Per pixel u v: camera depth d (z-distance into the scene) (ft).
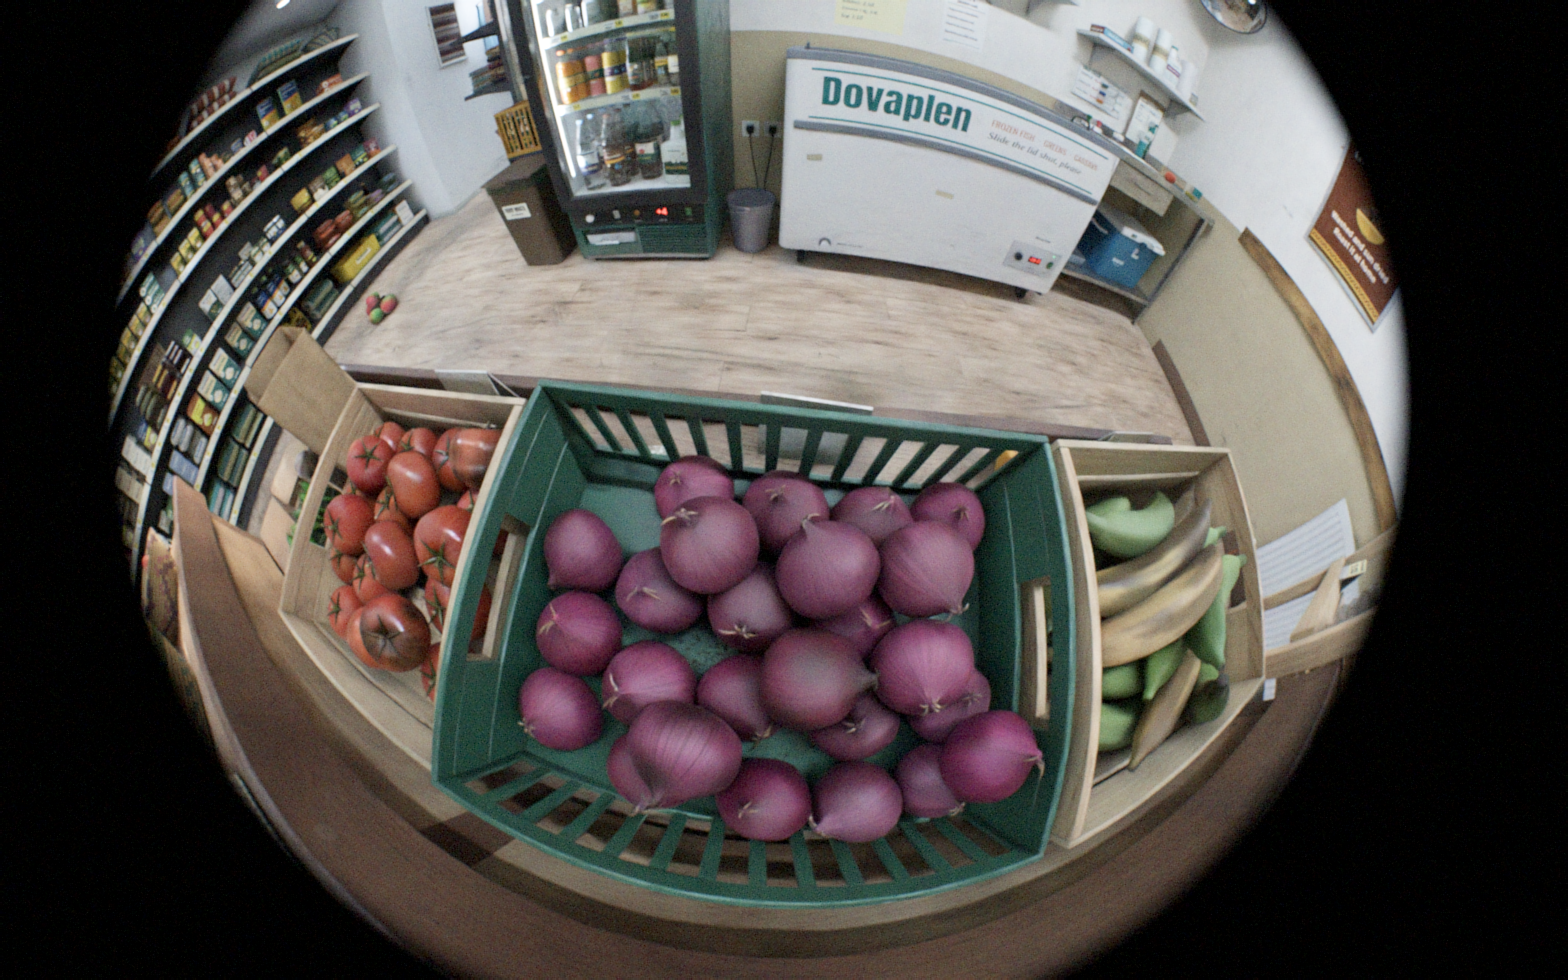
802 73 2.530
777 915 0.201
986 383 3.702
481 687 0.467
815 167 3.404
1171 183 2.293
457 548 0.590
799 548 0.639
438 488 0.785
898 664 0.516
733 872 0.337
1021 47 2.657
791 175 3.523
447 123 5.430
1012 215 3.355
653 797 0.343
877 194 3.564
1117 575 0.561
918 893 0.180
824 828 0.379
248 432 2.216
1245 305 1.950
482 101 6.223
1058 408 3.517
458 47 4.295
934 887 0.184
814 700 0.453
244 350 2.152
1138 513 0.632
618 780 0.438
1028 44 2.565
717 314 4.221
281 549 0.666
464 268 5.220
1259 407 1.799
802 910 0.214
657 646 0.650
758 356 3.863
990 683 0.607
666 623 0.661
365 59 2.315
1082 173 2.575
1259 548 1.419
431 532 0.567
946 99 2.466
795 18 3.160
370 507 0.705
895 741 0.600
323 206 3.767
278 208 2.365
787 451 1.048
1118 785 0.238
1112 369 3.914
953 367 3.818
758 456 1.077
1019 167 2.822
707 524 0.629
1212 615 0.321
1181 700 0.277
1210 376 2.849
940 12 2.642
